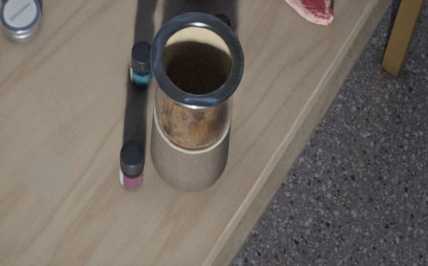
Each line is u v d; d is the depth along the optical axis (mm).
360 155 1822
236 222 806
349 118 1881
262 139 841
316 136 1855
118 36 923
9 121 859
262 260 1680
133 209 797
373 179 1784
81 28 931
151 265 762
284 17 935
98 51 911
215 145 768
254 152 832
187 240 776
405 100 1906
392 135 1850
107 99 874
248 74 890
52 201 803
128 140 843
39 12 921
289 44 912
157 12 943
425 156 1814
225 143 785
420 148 1827
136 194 807
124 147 789
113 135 847
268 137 842
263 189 1440
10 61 905
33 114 864
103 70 896
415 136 1846
